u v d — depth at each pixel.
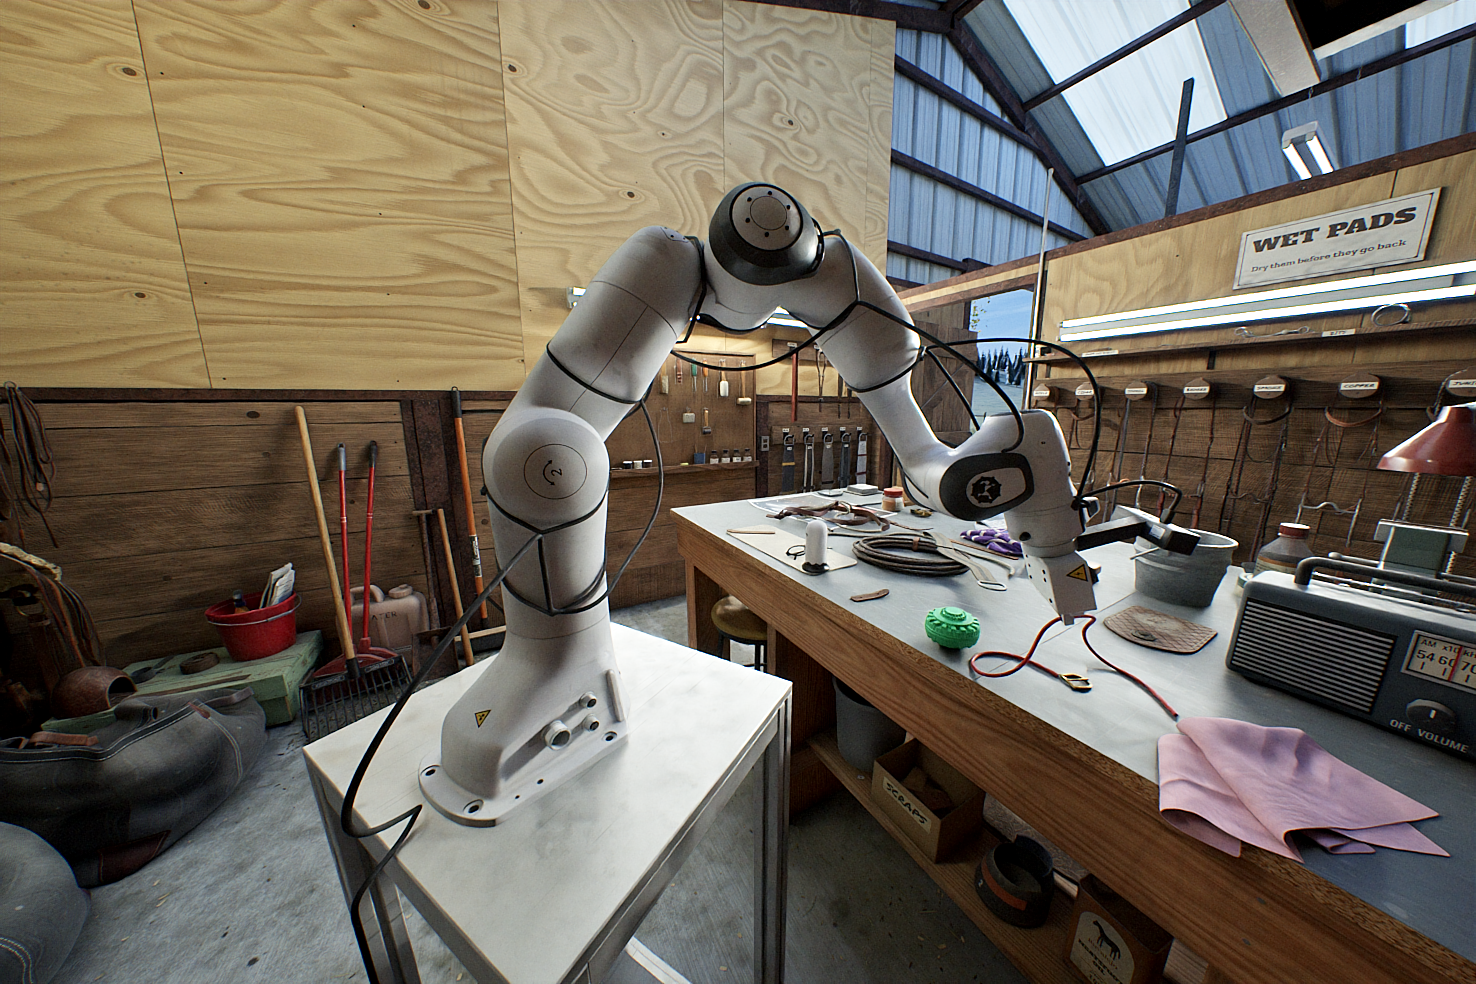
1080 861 0.507
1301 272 1.576
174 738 1.188
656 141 2.413
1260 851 0.358
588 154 2.256
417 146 1.904
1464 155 1.271
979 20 3.388
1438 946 0.283
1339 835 0.359
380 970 0.500
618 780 0.421
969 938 1.007
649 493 2.765
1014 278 2.512
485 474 0.370
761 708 0.529
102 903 1.046
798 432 3.245
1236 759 0.422
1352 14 0.691
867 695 0.820
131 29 1.447
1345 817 0.374
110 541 1.636
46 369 1.487
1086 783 0.495
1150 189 4.460
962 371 3.849
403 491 2.109
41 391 1.487
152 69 1.487
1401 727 0.467
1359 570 0.509
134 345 1.586
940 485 0.523
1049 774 0.532
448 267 2.044
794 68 2.749
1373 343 1.460
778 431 3.153
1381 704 0.478
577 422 0.371
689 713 0.519
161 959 0.939
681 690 0.563
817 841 1.257
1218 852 0.383
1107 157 4.247
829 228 3.099
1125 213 4.861
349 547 2.035
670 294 0.442
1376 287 1.392
